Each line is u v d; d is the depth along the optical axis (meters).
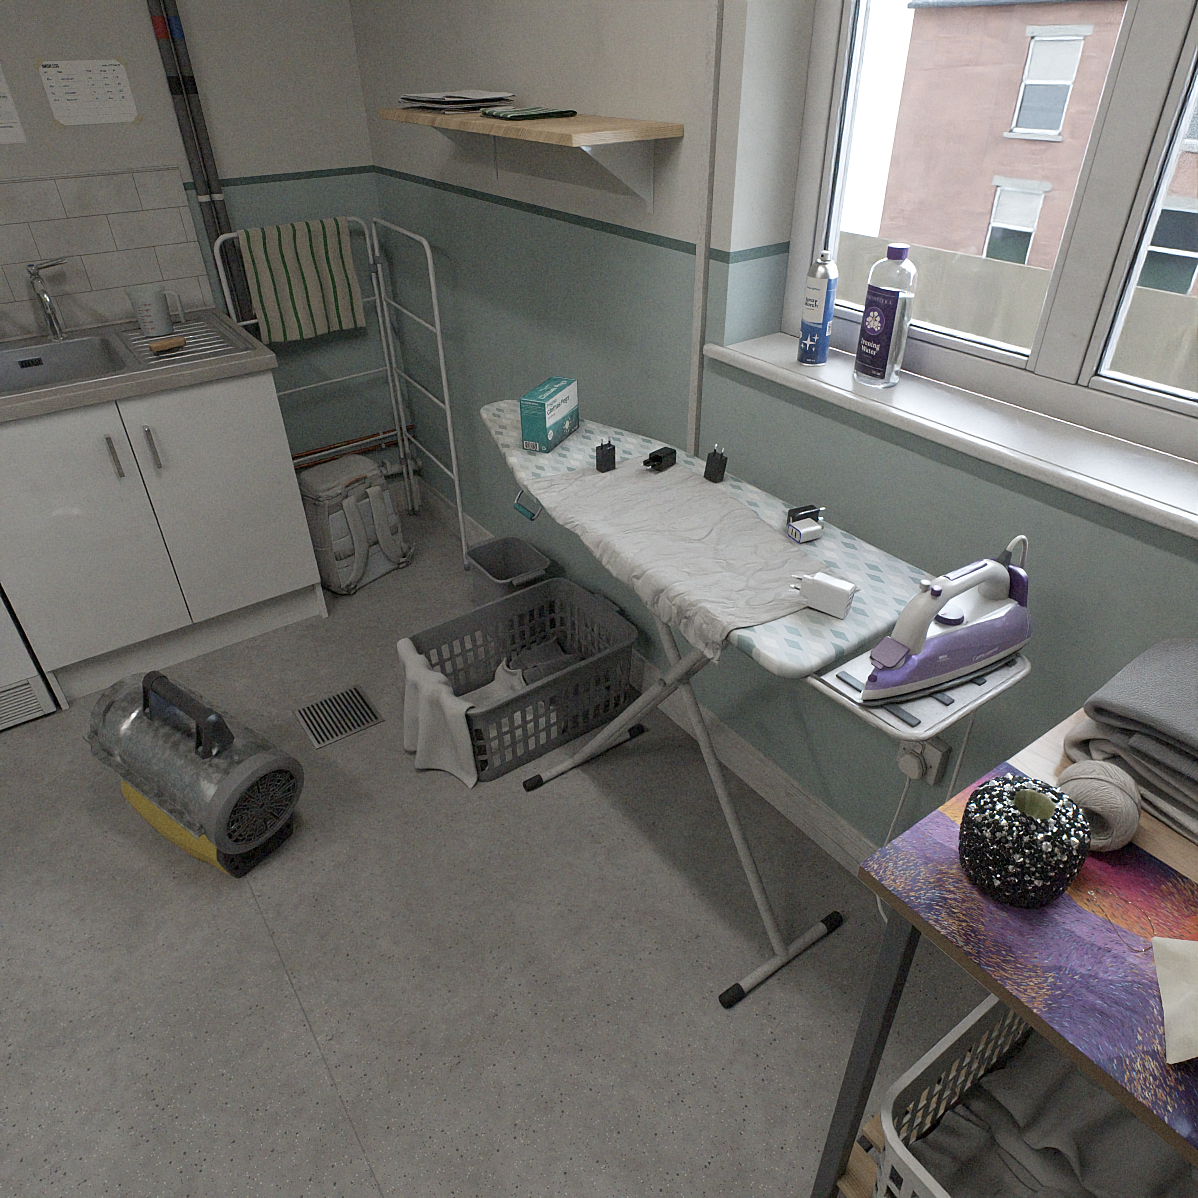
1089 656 1.301
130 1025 1.678
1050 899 0.872
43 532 2.211
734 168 1.557
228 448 2.387
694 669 1.710
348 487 2.798
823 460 1.615
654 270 1.835
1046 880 0.841
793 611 1.255
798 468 1.677
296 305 2.785
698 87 1.564
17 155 2.306
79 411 2.134
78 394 2.099
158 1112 1.541
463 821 2.095
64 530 2.238
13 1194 1.438
